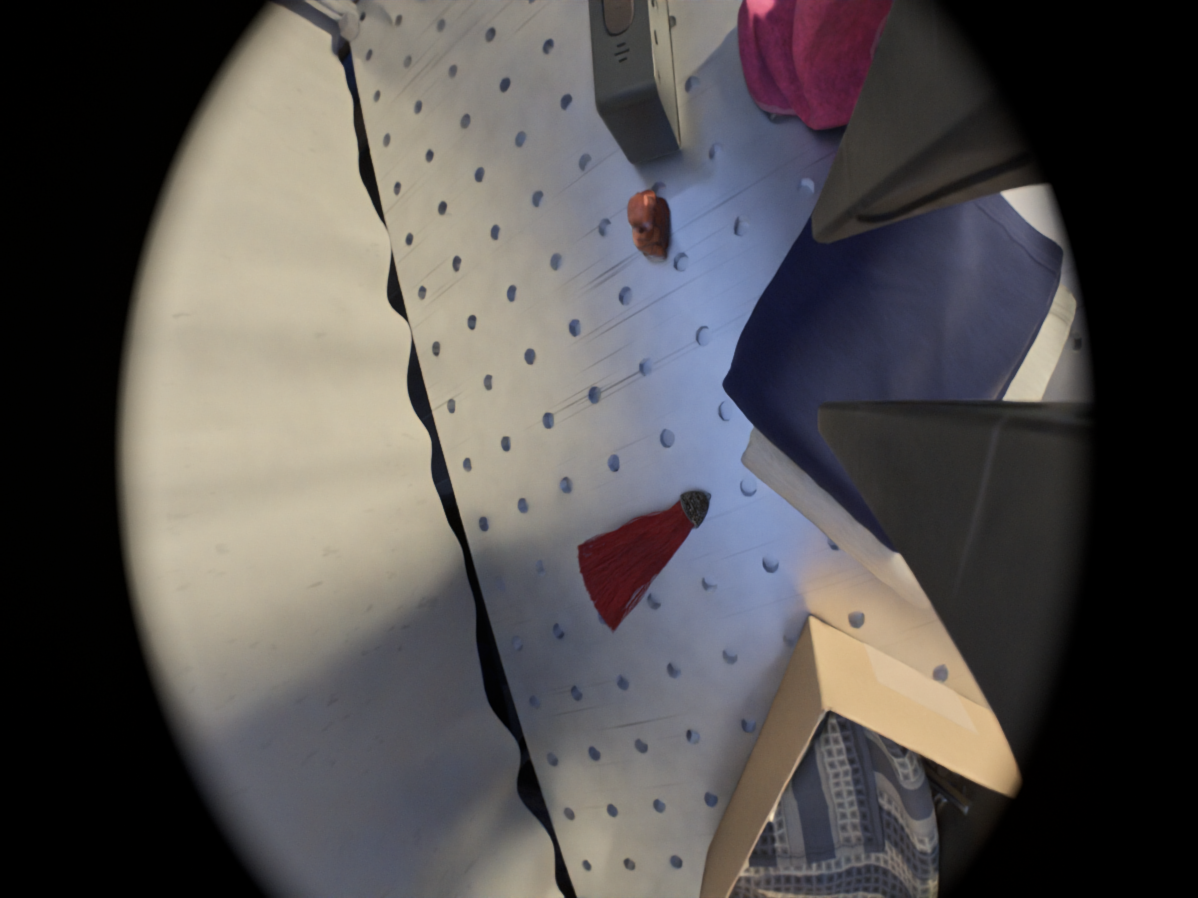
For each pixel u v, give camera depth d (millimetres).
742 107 315
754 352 305
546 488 404
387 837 304
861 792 276
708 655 358
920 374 268
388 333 425
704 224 334
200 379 268
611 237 362
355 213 424
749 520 338
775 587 334
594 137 361
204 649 223
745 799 307
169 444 236
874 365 276
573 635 405
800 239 290
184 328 253
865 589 310
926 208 55
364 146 1353
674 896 388
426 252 437
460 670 424
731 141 321
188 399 259
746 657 347
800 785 291
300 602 289
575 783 418
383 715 334
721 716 358
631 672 386
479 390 424
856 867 275
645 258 353
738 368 310
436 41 415
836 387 285
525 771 972
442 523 445
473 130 406
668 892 390
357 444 371
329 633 301
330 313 366
